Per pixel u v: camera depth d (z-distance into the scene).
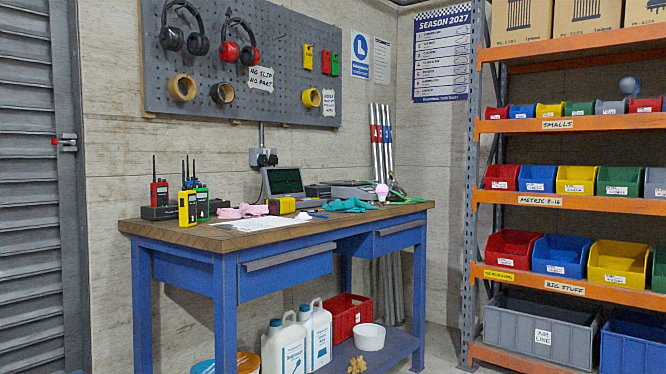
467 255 2.371
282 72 2.188
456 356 2.567
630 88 2.055
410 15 3.042
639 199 1.894
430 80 2.973
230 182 2.029
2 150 1.421
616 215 2.374
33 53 1.475
